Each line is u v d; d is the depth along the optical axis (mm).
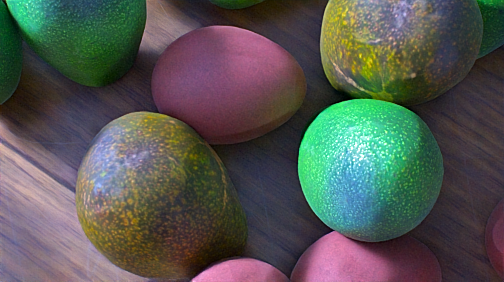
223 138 460
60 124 499
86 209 421
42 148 497
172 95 453
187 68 448
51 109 500
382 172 403
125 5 432
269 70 447
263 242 491
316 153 426
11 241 488
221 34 455
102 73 465
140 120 429
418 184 408
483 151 502
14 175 494
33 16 424
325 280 434
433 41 415
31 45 444
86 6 420
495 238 436
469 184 499
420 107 505
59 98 502
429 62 418
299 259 457
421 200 412
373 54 424
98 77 470
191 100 448
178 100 451
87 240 489
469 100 506
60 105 501
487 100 507
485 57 511
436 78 426
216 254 442
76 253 488
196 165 425
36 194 493
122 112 501
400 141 409
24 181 494
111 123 435
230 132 455
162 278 451
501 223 435
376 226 412
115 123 432
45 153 496
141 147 419
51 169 495
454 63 423
